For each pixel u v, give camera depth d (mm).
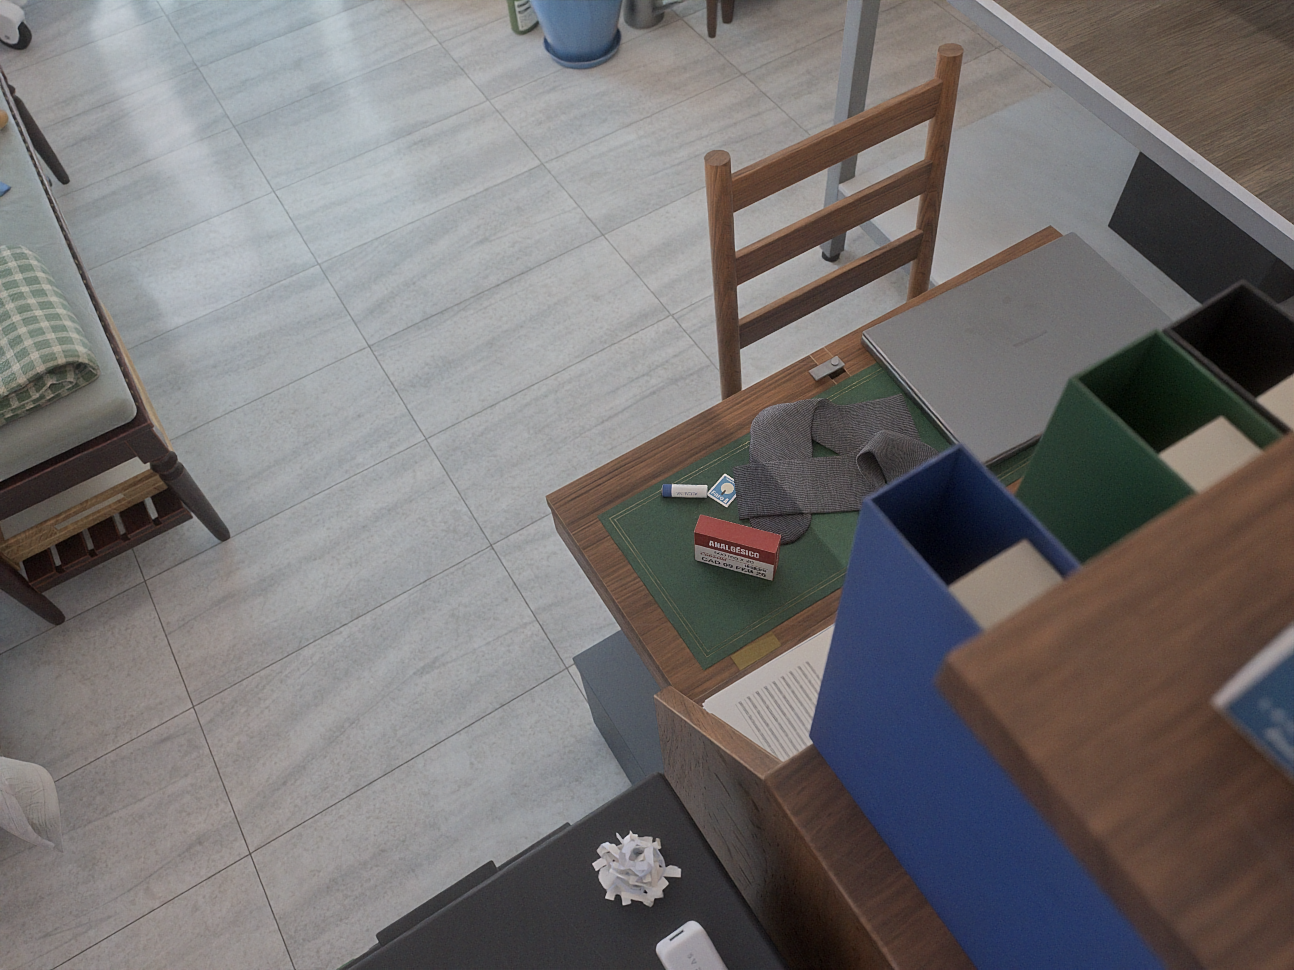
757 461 1147
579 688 1825
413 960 758
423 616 1917
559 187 2516
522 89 2725
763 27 2811
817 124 2587
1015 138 2180
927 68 2680
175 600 1963
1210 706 277
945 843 573
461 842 1693
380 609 1929
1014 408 1143
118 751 1809
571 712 1802
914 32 2763
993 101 2598
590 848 794
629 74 2734
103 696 1866
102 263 2462
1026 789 284
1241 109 1352
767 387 1208
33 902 1679
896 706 537
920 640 469
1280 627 288
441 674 1853
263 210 2530
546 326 2280
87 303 1784
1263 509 308
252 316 2344
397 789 1746
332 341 2290
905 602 464
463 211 2489
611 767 1746
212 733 1817
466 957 757
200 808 1747
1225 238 1796
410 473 2090
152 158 2657
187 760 1793
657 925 761
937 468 466
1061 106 2226
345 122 2692
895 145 2531
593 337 2255
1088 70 1411
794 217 2418
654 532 1110
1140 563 301
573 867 787
